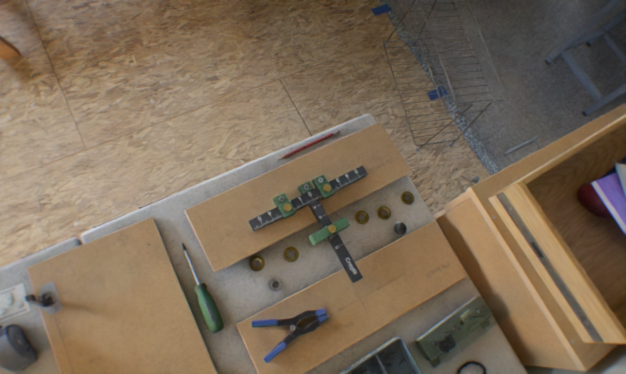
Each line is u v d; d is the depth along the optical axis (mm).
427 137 2009
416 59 2156
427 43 2207
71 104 1751
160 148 1757
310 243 979
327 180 998
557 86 2273
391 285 960
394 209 1045
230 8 2058
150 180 1704
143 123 1780
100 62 1839
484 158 2027
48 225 1577
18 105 1709
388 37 2173
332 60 2061
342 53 2086
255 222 920
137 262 879
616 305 897
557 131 2167
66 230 1582
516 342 1027
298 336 887
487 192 948
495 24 2345
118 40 1891
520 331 994
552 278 866
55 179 1638
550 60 2278
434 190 1920
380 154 1047
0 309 820
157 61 1890
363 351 919
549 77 2284
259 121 1880
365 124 1112
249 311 905
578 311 842
